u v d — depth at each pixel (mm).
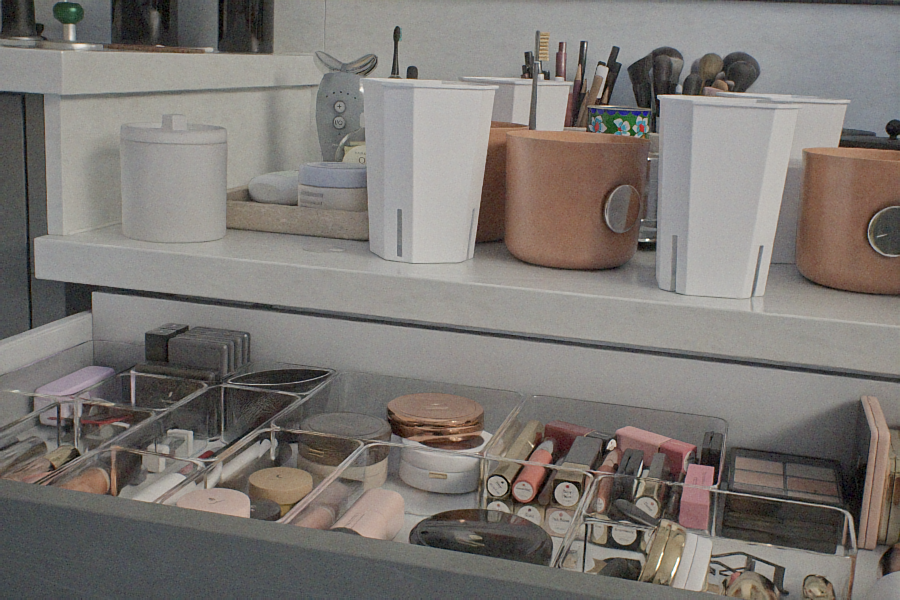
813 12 1301
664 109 854
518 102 1126
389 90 909
